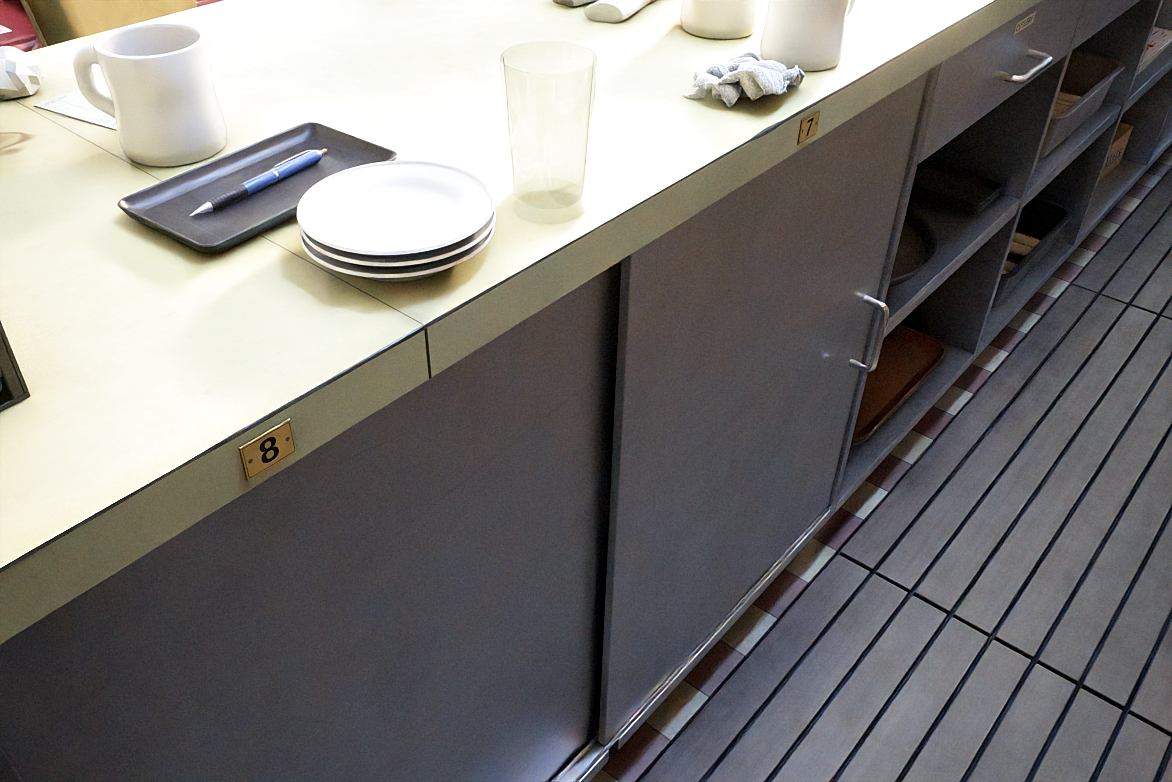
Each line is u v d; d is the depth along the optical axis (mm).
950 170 1887
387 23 1148
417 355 678
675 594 1301
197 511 582
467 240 706
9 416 589
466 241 704
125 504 540
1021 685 1589
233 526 666
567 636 1149
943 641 1640
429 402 775
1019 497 1912
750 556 1480
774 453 1375
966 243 1716
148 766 697
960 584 1738
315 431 631
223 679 721
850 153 1155
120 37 841
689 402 1092
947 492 1919
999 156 1839
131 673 649
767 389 1256
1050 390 2178
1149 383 2205
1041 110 1753
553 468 965
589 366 939
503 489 911
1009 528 1858
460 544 892
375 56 1064
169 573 639
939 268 1648
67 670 607
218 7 1181
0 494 538
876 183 1257
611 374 978
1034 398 2155
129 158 853
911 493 1914
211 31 1115
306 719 820
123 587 615
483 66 1047
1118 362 2265
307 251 703
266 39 1098
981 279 1975
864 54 1100
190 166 851
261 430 595
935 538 1823
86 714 633
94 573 543
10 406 595
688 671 1456
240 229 761
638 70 1047
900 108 1217
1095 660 1618
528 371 863
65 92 967
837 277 1286
